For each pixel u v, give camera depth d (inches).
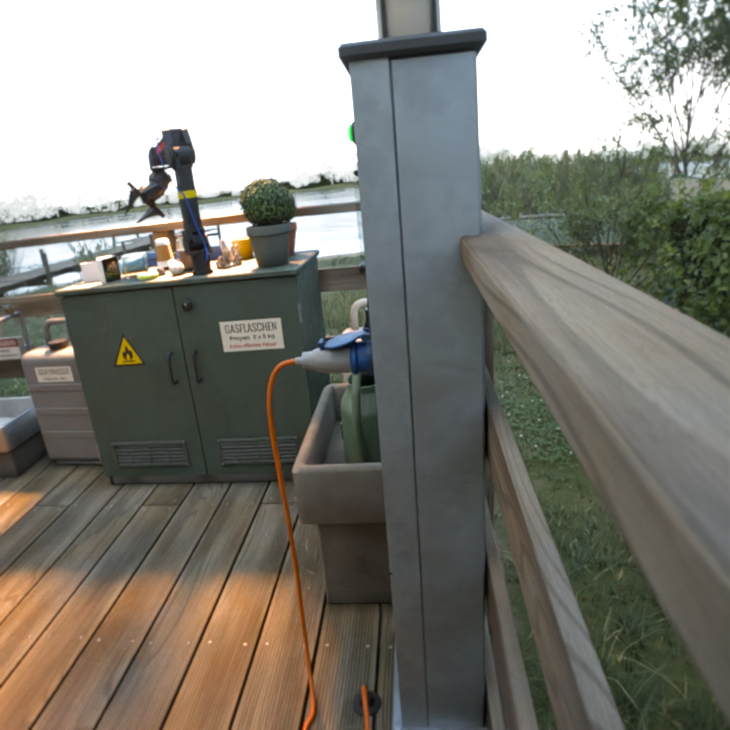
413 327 29.86
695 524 5.03
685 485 5.60
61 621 54.16
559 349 10.10
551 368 10.16
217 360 71.60
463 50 25.30
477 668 37.36
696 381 8.08
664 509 5.52
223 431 74.96
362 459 50.97
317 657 47.53
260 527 67.19
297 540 64.06
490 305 18.12
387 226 28.25
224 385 72.68
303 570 58.89
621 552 82.58
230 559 61.71
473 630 36.27
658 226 137.41
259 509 71.02
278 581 57.58
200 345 71.15
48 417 84.86
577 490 101.66
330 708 42.55
